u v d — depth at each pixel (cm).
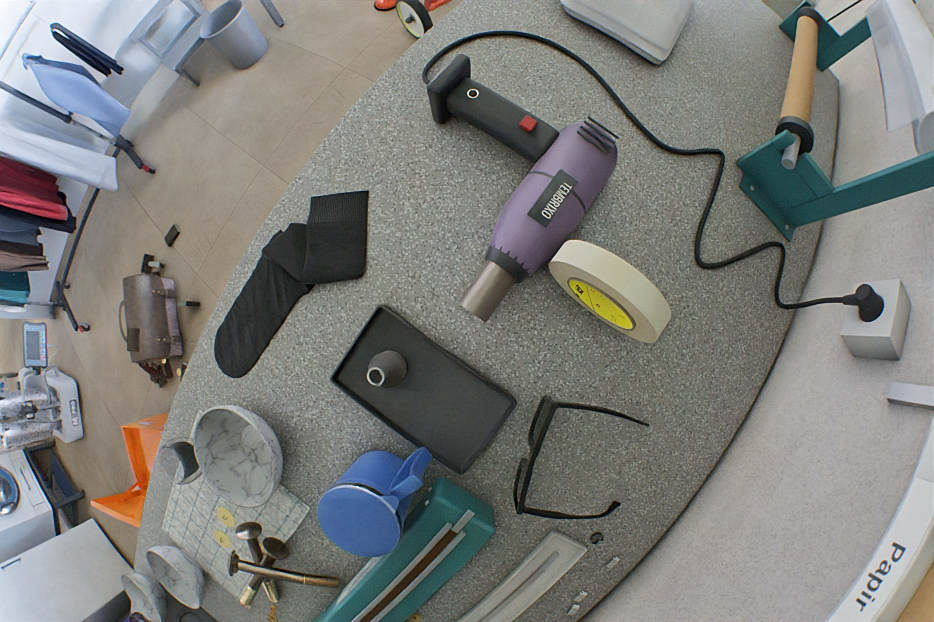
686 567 31.5
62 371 127.8
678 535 36.9
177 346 124.8
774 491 27.6
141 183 132.3
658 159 40.1
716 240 39.7
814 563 16.4
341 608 31.7
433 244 39.6
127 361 128.7
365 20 135.3
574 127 33.4
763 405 38.0
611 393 39.0
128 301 101.9
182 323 129.7
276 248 37.6
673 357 39.2
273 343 39.1
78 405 123.9
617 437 38.8
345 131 40.1
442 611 37.8
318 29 135.2
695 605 25.6
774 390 37.4
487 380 37.6
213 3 137.3
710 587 26.0
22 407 71.8
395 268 39.5
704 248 39.7
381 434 38.8
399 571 32.1
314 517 38.3
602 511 38.5
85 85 64.8
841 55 33.2
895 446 14.8
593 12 37.6
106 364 128.5
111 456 126.3
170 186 132.1
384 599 31.5
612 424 38.9
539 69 40.5
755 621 17.4
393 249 39.5
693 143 40.2
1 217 51.6
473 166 39.9
